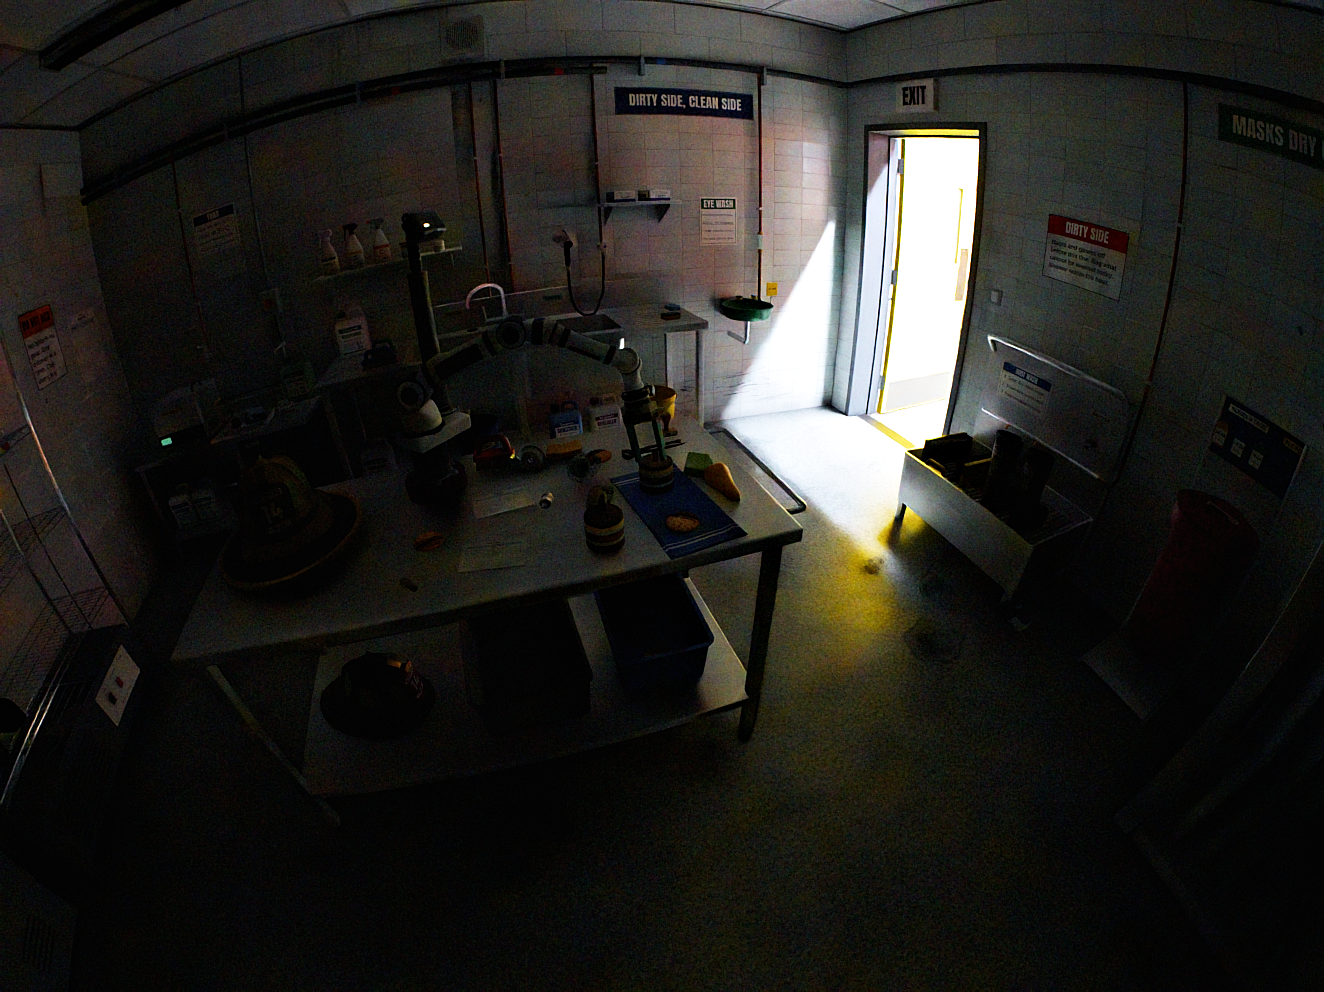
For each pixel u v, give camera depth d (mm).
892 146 2820
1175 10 667
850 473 3179
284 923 1079
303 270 2492
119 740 1405
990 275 2304
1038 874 1114
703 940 1148
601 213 2881
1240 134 732
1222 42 568
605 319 3066
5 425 1246
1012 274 2162
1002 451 1989
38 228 1285
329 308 2663
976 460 2323
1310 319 750
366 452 2750
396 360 2502
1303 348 815
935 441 2495
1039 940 937
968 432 2774
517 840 1420
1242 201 866
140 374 2352
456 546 1203
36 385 1467
